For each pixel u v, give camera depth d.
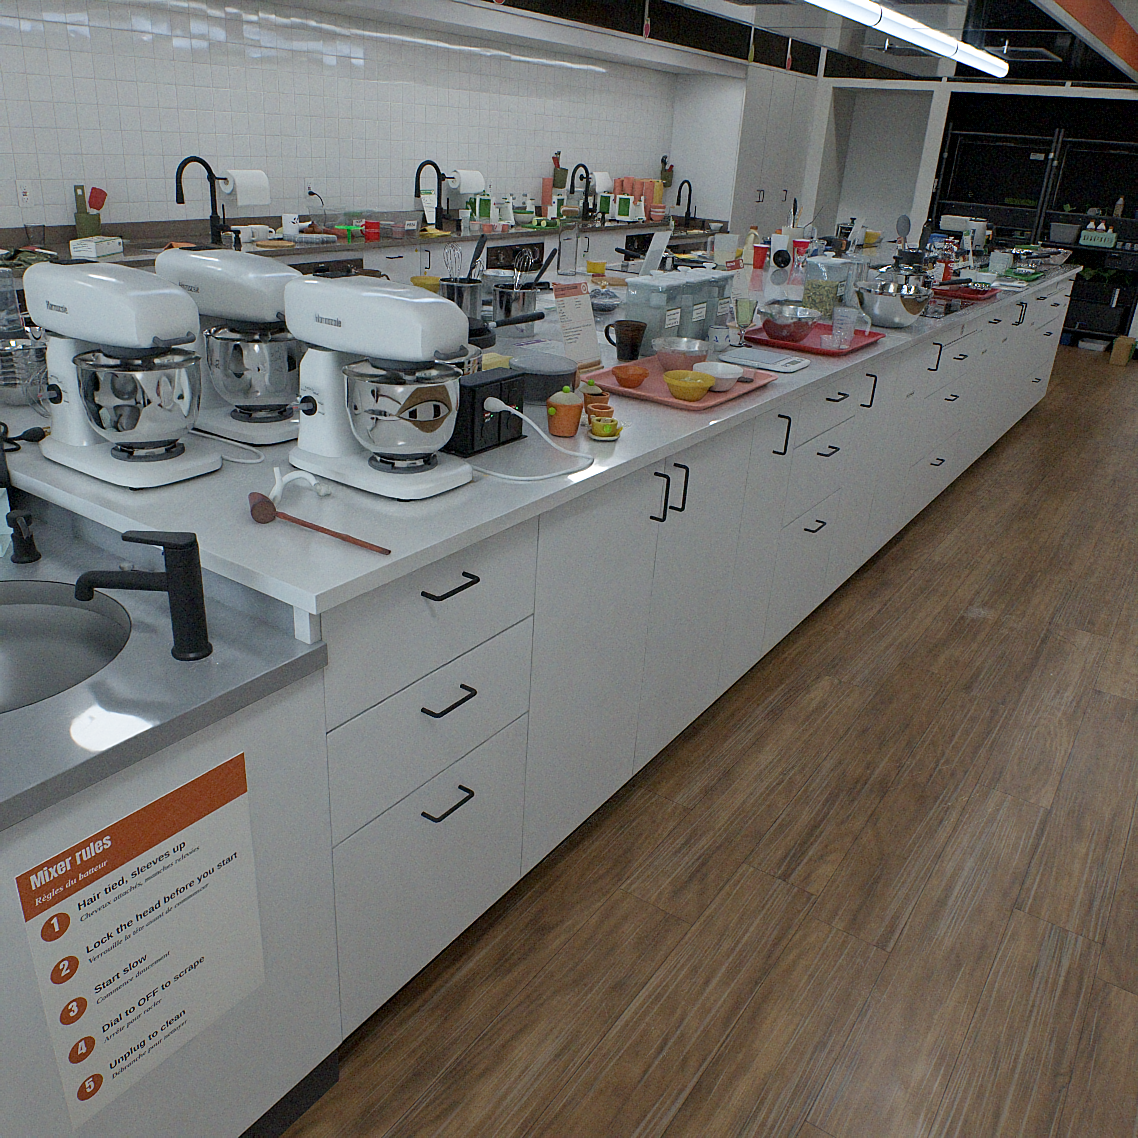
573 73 7.334
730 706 2.881
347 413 1.589
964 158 9.485
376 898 1.599
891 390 3.329
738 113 8.341
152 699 1.160
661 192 8.204
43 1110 1.140
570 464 1.802
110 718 1.119
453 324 1.519
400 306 1.482
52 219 4.468
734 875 2.216
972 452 4.893
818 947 2.029
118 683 1.188
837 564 3.365
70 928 1.101
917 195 9.229
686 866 2.234
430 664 1.544
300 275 1.760
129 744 1.088
